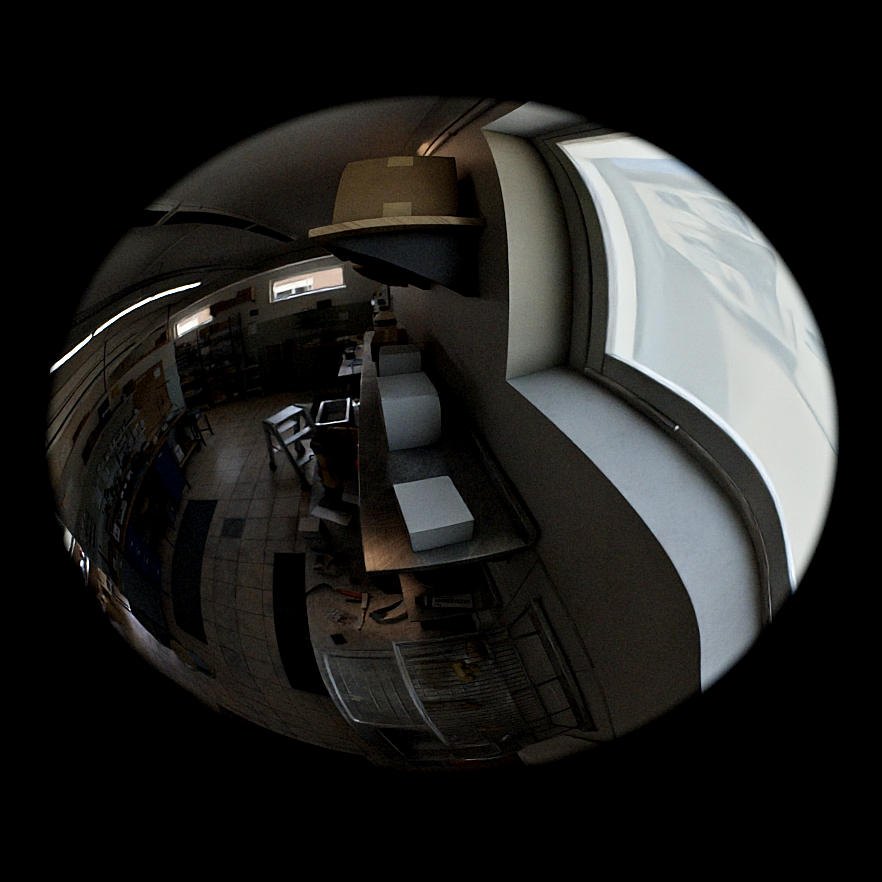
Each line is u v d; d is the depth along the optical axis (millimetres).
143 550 914
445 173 243
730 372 135
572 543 284
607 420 285
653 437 242
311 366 4733
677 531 149
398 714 335
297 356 4554
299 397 4709
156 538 1455
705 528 133
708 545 118
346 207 269
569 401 333
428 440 581
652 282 199
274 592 1578
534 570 373
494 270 355
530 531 356
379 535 391
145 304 909
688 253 102
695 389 198
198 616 938
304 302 4459
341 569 1047
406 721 281
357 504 1384
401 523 412
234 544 1936
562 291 342
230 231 803
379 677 563
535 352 396
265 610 1388
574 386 359
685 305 166
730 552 91
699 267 102
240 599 1402
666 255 144
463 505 379
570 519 289
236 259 1826
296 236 1829
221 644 759
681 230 74
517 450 416
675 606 101
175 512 2036
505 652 518
